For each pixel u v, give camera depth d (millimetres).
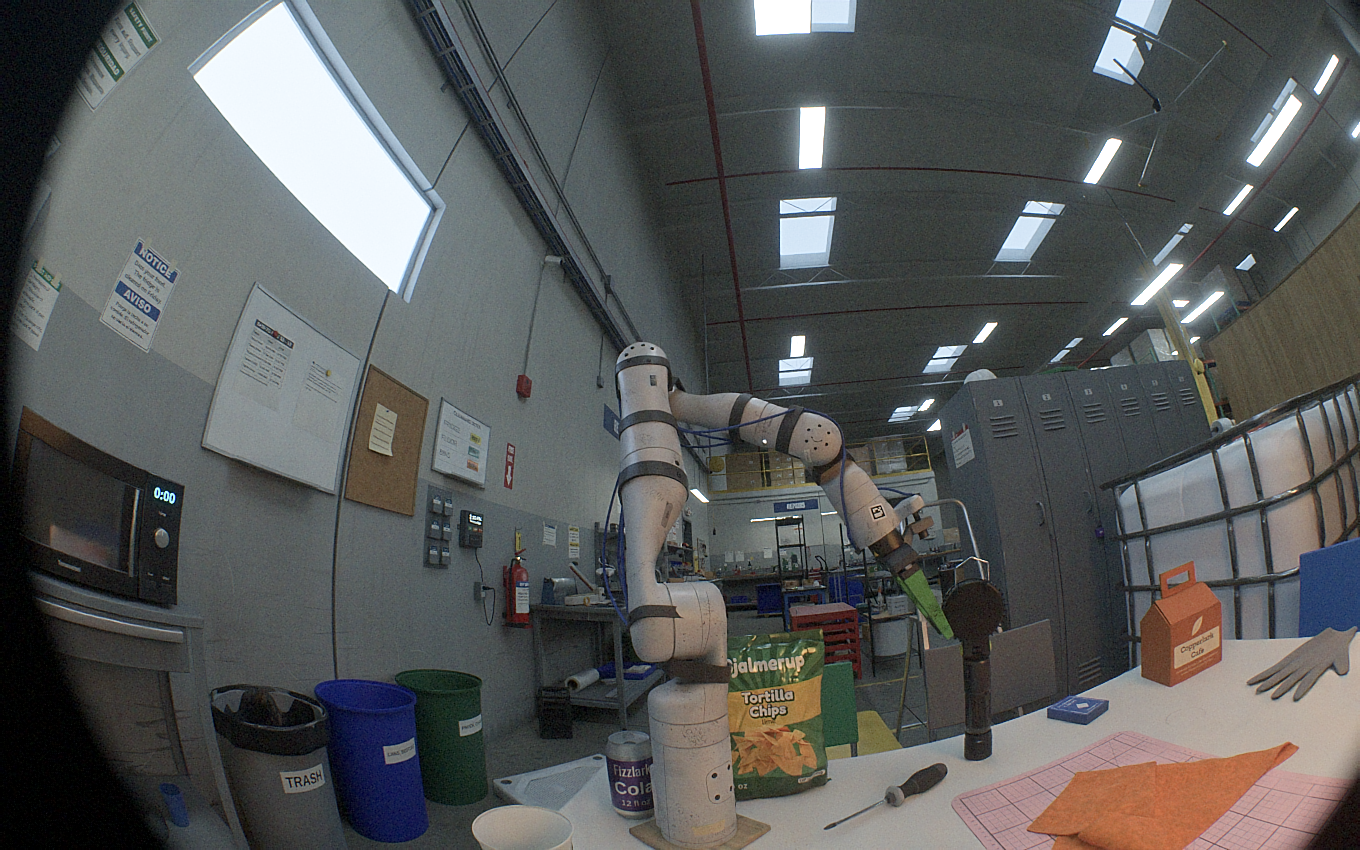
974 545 1720
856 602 6074
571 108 3872
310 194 1145
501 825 232
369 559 1358
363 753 741
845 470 638
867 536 585
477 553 2164
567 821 248
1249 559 593
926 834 294
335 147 1229
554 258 3308
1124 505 1261
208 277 666
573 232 4037
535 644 2486
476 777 1155
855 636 3296
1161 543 1013
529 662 2420
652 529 504
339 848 412
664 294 8543
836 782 470
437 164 1920
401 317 1732
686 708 387
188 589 487
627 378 681
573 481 3672
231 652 570
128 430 365
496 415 2579
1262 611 494
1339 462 388
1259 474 598
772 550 11175
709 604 446
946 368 17287
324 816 439
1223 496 725
